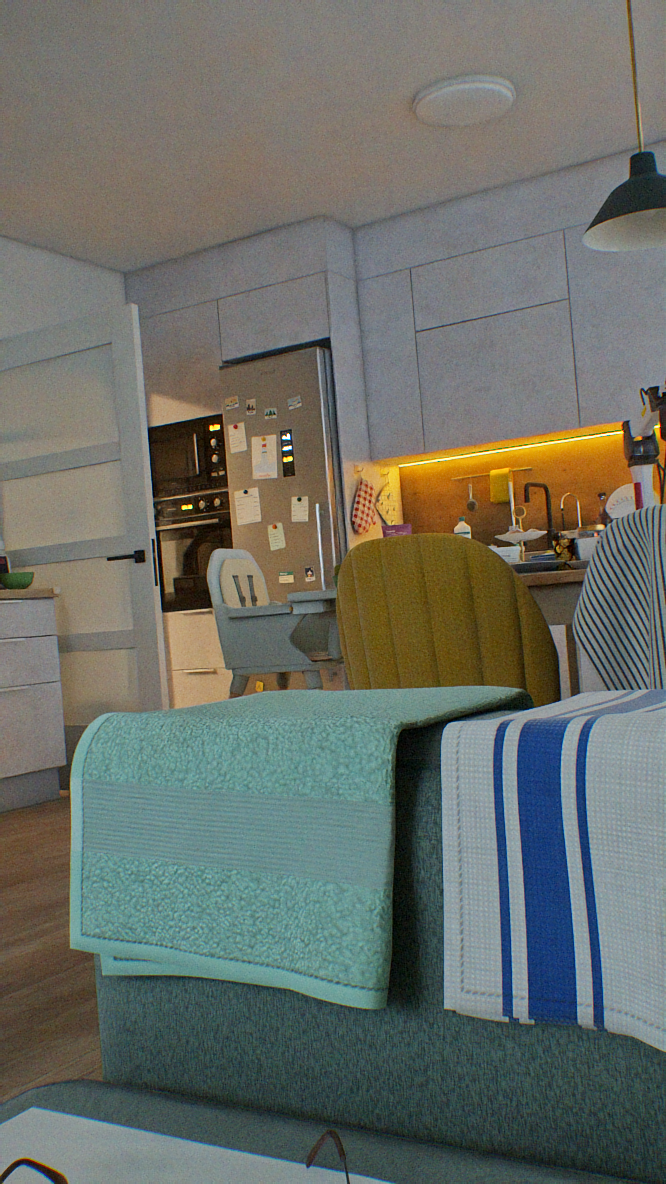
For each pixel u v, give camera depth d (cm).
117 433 498.4
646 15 400.9
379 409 592.4
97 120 448.6
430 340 576.2
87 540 507.2
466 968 54.1
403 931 57.5
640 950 49.8
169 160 492.5
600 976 51.5
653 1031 49.3
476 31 402.6
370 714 60.1
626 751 50.3
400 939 57.6
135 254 612.2
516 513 586.9
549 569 308.4
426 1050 57.0
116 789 63.6
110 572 502.8
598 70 440.1
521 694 70.9
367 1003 54.8
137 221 563.0
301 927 57.7
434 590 233.4
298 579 574.7
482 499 596.3
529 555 520.8
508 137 496.9
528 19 397.1
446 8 385.4
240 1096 63.0
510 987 53.2
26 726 481.5
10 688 473.7
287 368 574.4
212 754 61.1
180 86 425.9
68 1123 58.4
